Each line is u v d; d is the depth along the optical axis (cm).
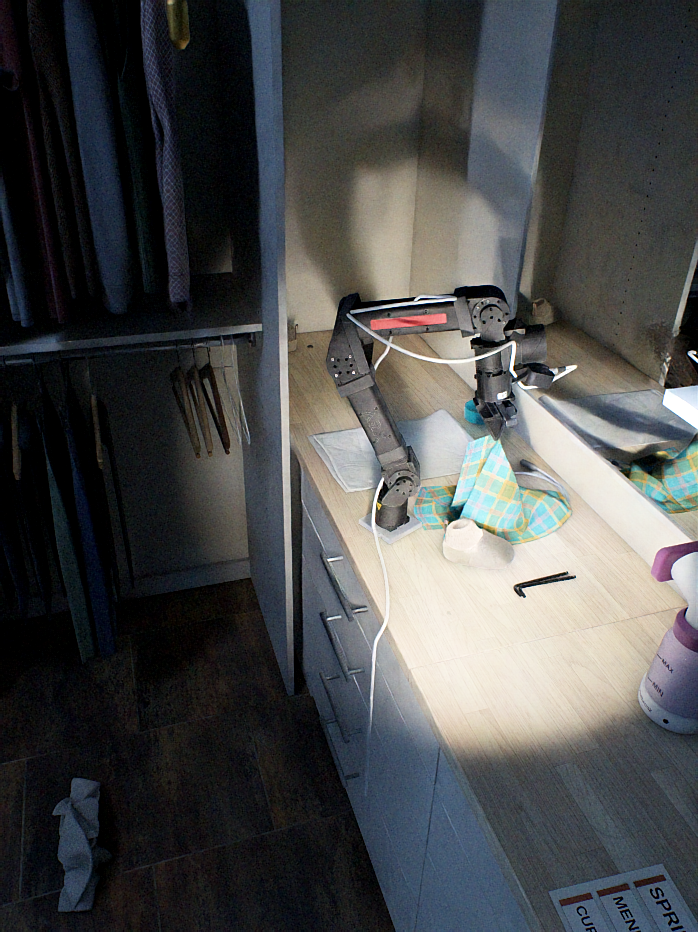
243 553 267.3
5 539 189.6
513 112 163.0
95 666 234.3
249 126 163.6
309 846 187.1
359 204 215.3
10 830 188.6
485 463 139.1
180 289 159.0
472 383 200.8
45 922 170.4
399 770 140.0
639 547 142.9
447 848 120.2
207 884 178.6
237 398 235.2
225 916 172.6
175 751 209.2
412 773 132.5
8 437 192.5
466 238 192.2
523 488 152.5
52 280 152.2
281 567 205.2
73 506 223.2
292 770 205.1
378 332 124.7
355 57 195.1
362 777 169.2
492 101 170.7
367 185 213.2
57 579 249.3
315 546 181.6
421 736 124.7
